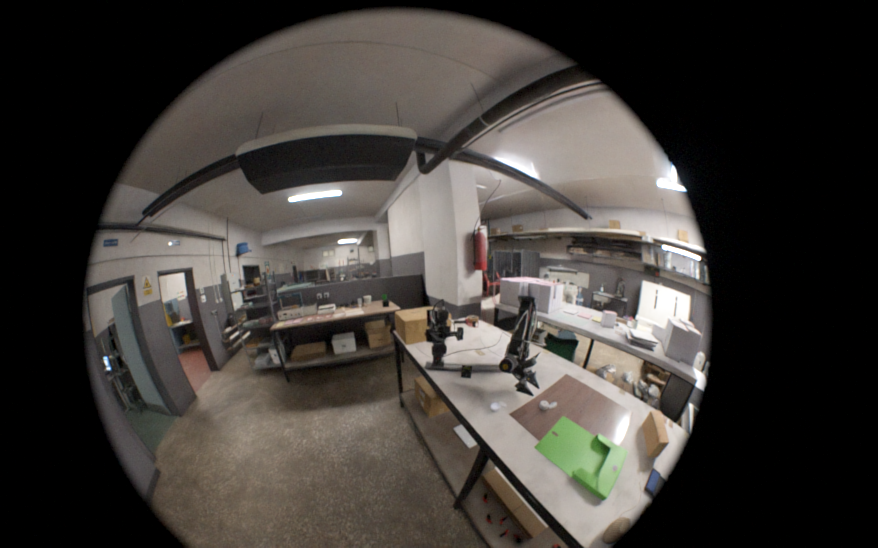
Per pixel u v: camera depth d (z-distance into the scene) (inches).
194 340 140.74
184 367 95.44
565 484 9.72
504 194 144.17
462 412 26.80
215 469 30.54
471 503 26.46
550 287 59.18
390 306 107.23
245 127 30.08
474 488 30.30
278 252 279.01
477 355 43.78
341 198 154.20
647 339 20.96
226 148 35.68
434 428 52.35
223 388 79.93
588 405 19.39
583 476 8.73
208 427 48.51
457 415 27.98
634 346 25.33
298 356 98.10
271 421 62.89
